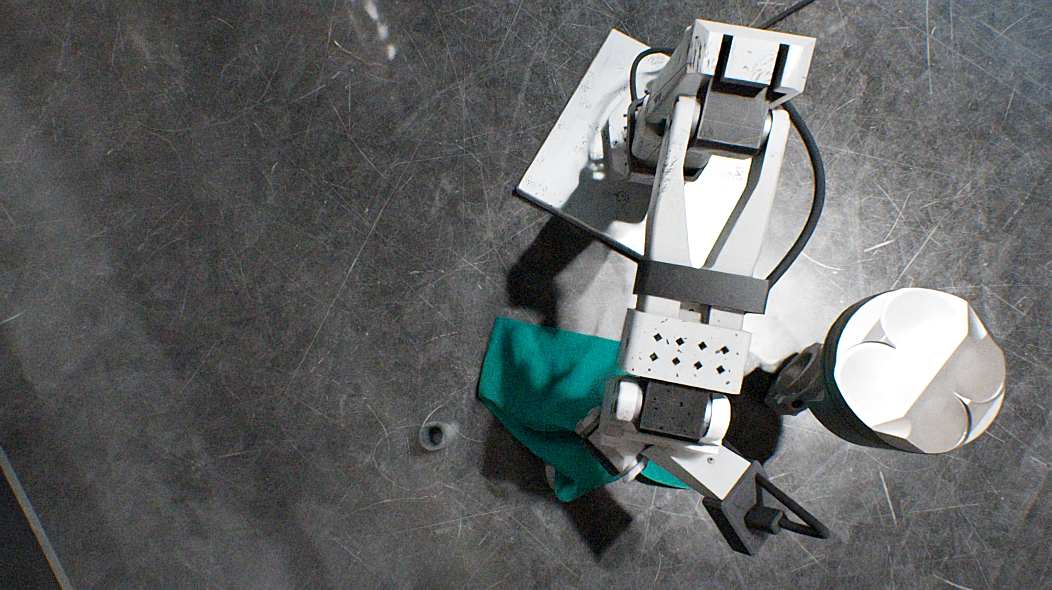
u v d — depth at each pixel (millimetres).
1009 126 540
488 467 488
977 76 548
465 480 486
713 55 263
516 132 539
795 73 262
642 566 474
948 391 326
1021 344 505
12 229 523
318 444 491
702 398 278
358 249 520
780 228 523
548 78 549
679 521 480
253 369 502
